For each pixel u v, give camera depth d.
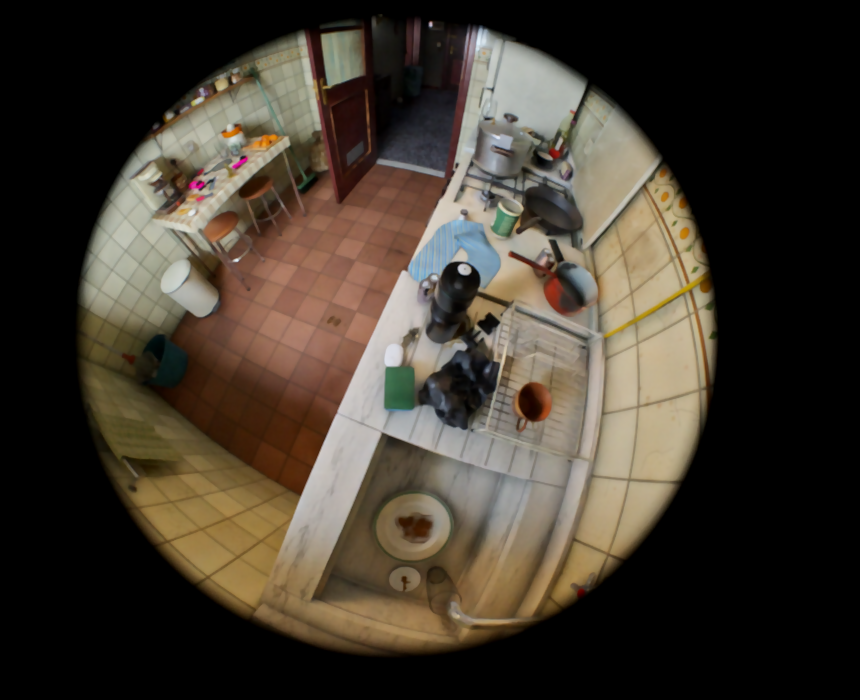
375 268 1.742
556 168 0.967
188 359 1.449
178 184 1.031
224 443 1.245
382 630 0.312
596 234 0.624
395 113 3.053
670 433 0.244
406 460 0.627
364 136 1.876
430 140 2.612
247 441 1.261
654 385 0.319
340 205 2.031
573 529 0.352
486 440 0.493
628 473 0.302
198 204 1.017
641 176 0.393
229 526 0.574
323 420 1.330
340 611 0.342
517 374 0.525
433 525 0.551
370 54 1.235
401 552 0.512
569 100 0.815
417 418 0.512
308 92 1.671
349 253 1.799
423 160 2.376
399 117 2.969
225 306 1.619
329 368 1.451
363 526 0.553
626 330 0.449
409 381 0.512
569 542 0.341
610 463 0.361
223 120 1.144
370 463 0.501
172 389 1.356
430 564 0.507
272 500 0.935
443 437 0.496
